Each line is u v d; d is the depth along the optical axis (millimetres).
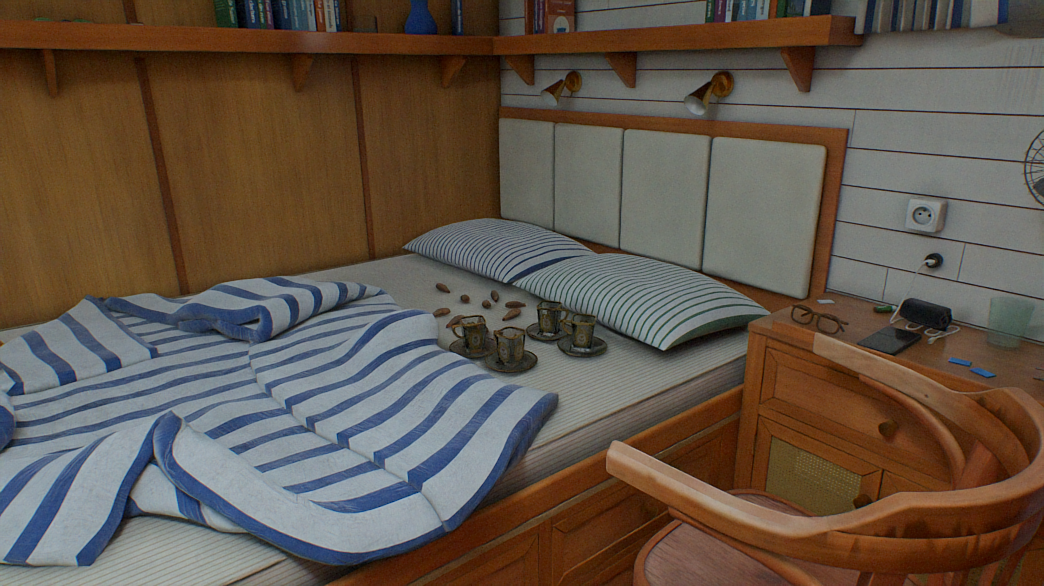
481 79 2513
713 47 1638
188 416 1252
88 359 1431
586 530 1319
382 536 987
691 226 1937
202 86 1937
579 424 1291
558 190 2363
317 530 949
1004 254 1386
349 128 2240
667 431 1404
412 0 2174
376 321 1487
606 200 2186
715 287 1680
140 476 1022
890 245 1558
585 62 2195
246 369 1436
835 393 1377
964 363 1276
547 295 1822
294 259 2233
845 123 1579
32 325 1808
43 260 1805
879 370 1179
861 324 1477
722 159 1807
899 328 1453
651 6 1943
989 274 1414
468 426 1172
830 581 1102
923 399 1117
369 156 2309
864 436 1343
